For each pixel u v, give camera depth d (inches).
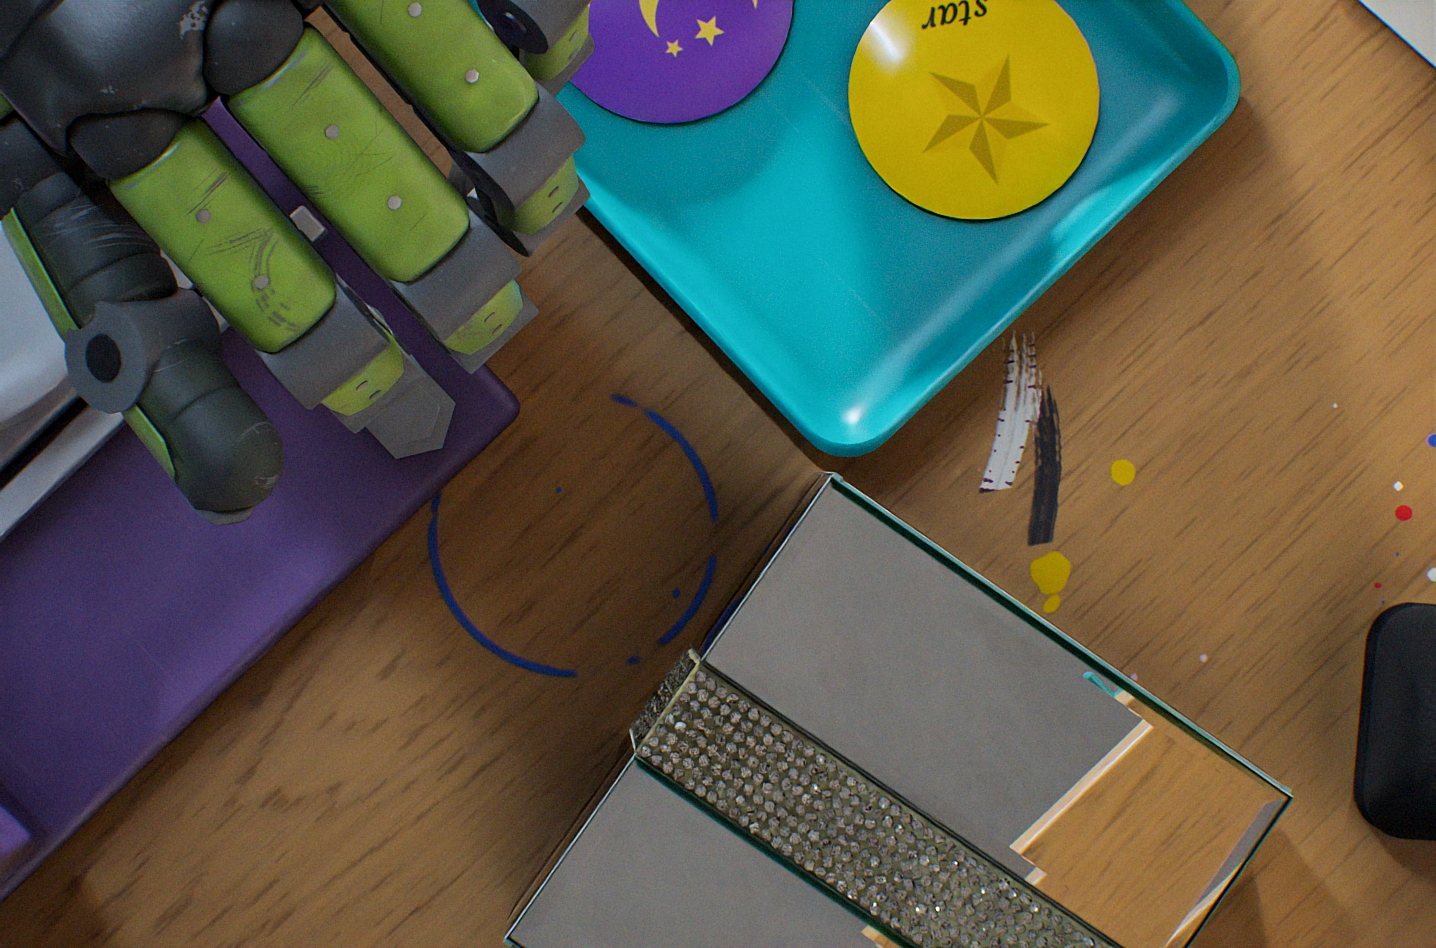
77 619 28.61
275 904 29.21
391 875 29.25
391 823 29.25
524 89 18.89
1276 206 29.62
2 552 28.58
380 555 29.27
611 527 29.35
